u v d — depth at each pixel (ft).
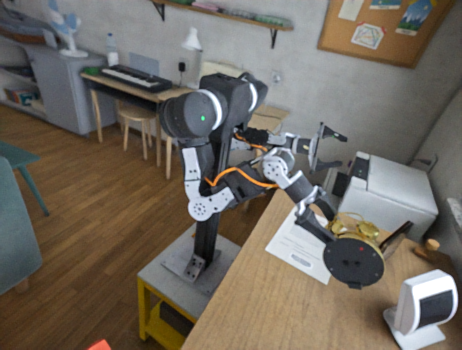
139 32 7.876
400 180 4.261
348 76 6.108
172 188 7.466
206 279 3.504
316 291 2.633
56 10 7.573
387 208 3.922
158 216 6.498
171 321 3.932
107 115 9.355
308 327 2.329
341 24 5.729
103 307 4.583
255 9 6.327
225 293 2.464
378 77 5.882
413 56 5.477
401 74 5.699
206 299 3.315
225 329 2.205
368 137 6.476
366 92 6.094
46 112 8.884
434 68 5.465
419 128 5.975
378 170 4.431
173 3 6.402
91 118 8.819
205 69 6.268
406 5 5.236
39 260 4.473
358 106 6.281
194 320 3.185
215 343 2.110
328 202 2.100
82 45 8.977
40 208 6.173
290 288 2.614
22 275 4.303
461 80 5.405
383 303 2.650
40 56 7.854
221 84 2.281
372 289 2.761
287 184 1.912
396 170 4.530
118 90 8.116
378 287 2.794
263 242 3.049
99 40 8.601
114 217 6.263
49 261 5.145
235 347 2.109
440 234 3.848
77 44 9.047
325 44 6.000
